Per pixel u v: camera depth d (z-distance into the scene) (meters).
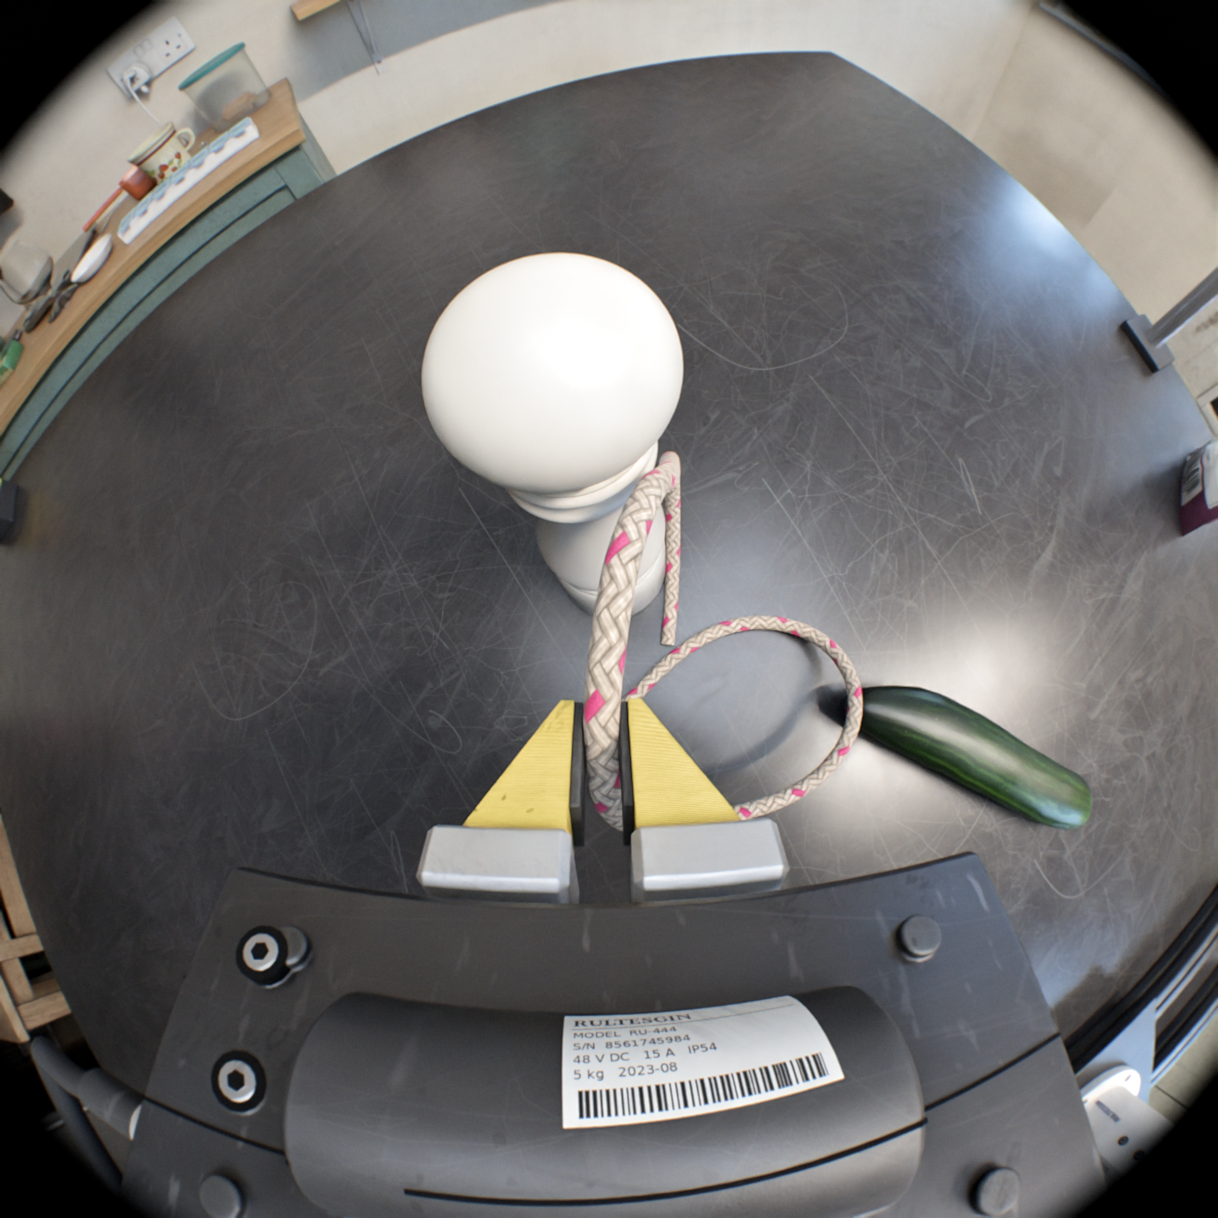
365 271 0.343
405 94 0.592
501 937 0.054
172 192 0.346
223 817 0.277
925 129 0.337
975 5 0.465
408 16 0.428
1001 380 0.278
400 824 0.266
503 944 0.053
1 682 0.331
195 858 0.273
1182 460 0.252
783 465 0.281
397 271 0.339
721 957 0.051
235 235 0.446
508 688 0.274
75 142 0.262
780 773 0.254
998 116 0.898
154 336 0.376
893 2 0.523
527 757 0.093
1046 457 0.266
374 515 0.300
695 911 0.057
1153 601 0.240
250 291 0.362
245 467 0.320
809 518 0.275
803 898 0.057
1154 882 0.203
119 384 0.371
